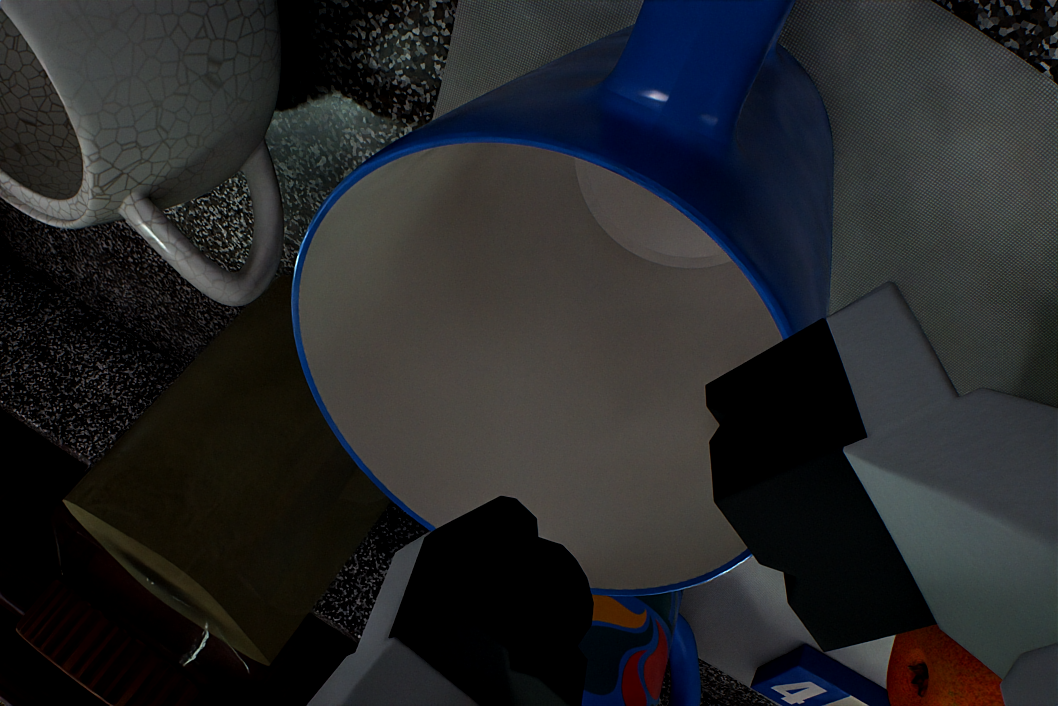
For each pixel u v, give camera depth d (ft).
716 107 0.229
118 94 0.481
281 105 0.696
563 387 0.529
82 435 1.308
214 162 0.603
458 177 0.424
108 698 0.720
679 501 0.420
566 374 0.534
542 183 0.522
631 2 0.434
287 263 0.928
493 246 0.509
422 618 0.197
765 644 1.031
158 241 0.615
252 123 0.587
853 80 0.390
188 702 0.821
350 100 0.646
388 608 0.218
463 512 0.489
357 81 0.623
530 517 0.224
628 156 0.224
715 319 0.505
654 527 0.424
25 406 1.314
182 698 0.792
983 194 0.393
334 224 0.337
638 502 0.448
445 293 0.488
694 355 0.499
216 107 0.538
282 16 0.599
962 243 0.431
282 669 1.308
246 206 0.871
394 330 0.462
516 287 0.533
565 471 0.494
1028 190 0.369
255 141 0.621
